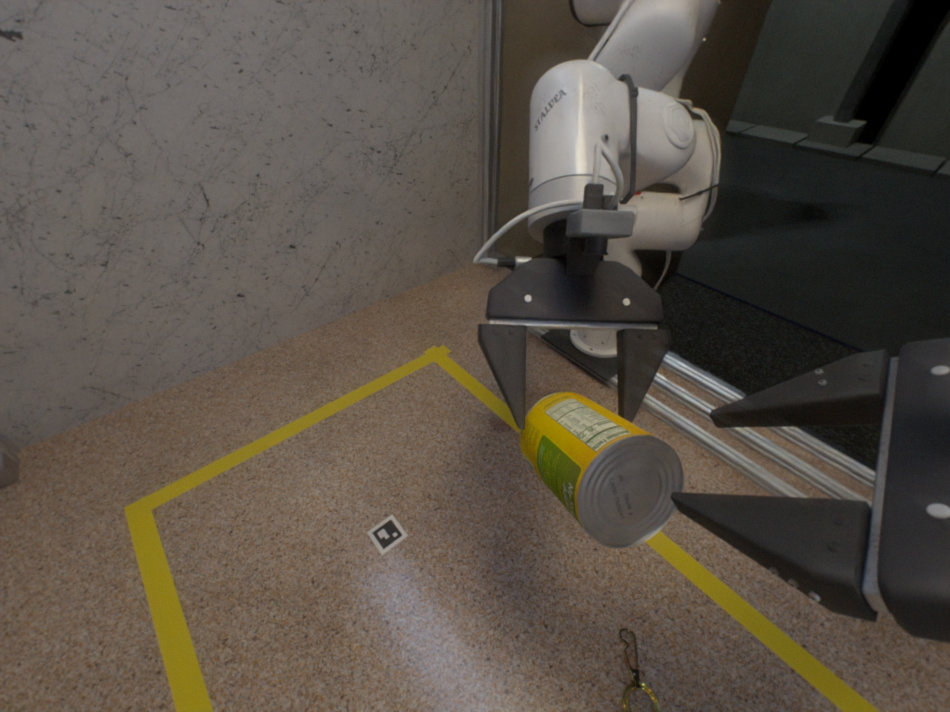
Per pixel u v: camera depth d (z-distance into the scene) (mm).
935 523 138
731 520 190
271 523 629
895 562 136
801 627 528
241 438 747
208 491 669
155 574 574
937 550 132
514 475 691
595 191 282
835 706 470
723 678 489
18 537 613
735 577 572
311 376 866
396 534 616
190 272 761
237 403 809
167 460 712
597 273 340
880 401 199
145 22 572
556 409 322
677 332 2246
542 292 336
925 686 483
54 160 582
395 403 810
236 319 858
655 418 783
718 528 195
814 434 759
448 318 1017
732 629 526
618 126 343
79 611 540
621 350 344
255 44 658
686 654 506
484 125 988
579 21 526
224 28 625
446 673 492
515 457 717
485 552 597
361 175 874
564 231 334
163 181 670
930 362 191
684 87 1704
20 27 508
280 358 907
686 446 735
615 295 339
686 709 468
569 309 336
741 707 469
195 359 845
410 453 723
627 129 346
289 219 825
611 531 266
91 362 732
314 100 749
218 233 758
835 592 147
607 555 594
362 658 503
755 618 535
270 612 540
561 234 335
